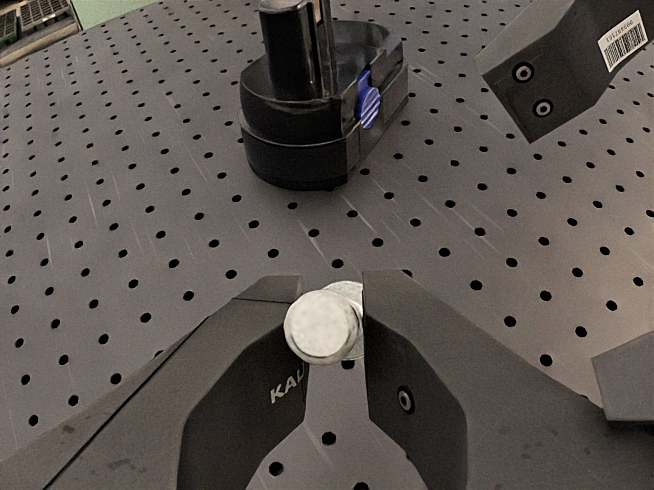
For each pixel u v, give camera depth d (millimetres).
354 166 286
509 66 101
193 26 459
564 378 197
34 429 197
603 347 204
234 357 75
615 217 253
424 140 307
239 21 454
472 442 53
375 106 285
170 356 75
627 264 232
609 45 100
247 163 306
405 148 303
